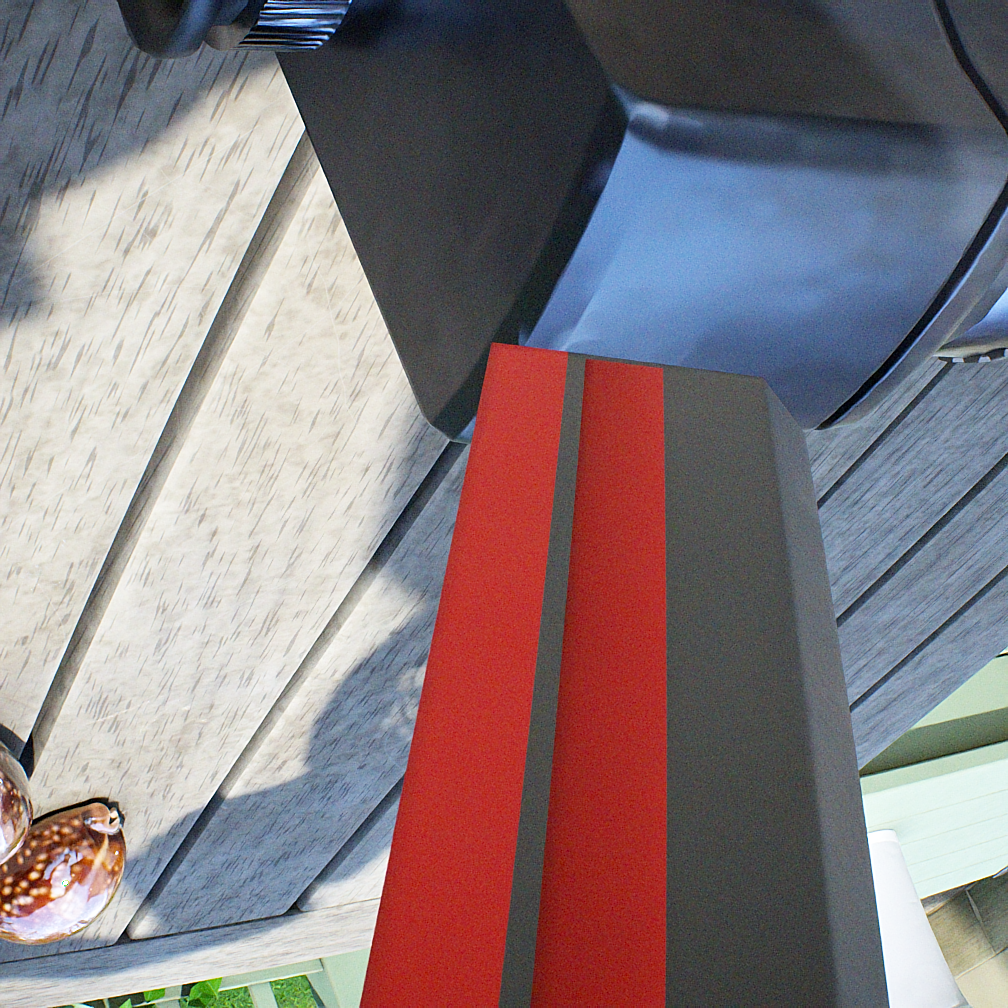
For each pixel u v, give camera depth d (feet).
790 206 0.370
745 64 0.362
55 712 1.517
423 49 0.411
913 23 0.400
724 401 0.206
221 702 1.608
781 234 0.376
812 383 0.437
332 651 1.606
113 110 0.905
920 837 6.731
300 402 1.222
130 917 2.064
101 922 2.041
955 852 7.388
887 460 1.707
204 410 1.189
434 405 0.425
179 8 0.444
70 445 1.160
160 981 2.353
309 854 2.092
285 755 1.784
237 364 1.154
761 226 0.372
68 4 0.827
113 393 1.128
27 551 1.255
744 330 0.402
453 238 0.407
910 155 0.374
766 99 0.357
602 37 0.349
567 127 0.357
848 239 0.386
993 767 6.130
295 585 1.459
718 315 0.394
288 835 2.004
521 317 0.385
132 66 0.883
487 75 0.384
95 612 1.397
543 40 0.361
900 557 1.997
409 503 1.450
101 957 2.164
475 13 0.386
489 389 0.203
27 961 2.084
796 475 0.199
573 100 0.353
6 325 1.025
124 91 0.896
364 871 2.226
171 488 1.257
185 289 1.063
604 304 0.378
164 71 0.895
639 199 0.354
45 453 1.157
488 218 0.391
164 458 1.243
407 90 0.421
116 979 2.274
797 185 0.366
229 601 1.440
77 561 1.294
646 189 0.352
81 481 1.203
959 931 20.418
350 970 6.527
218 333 1.148
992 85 0.400
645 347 0.396
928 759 6.081
